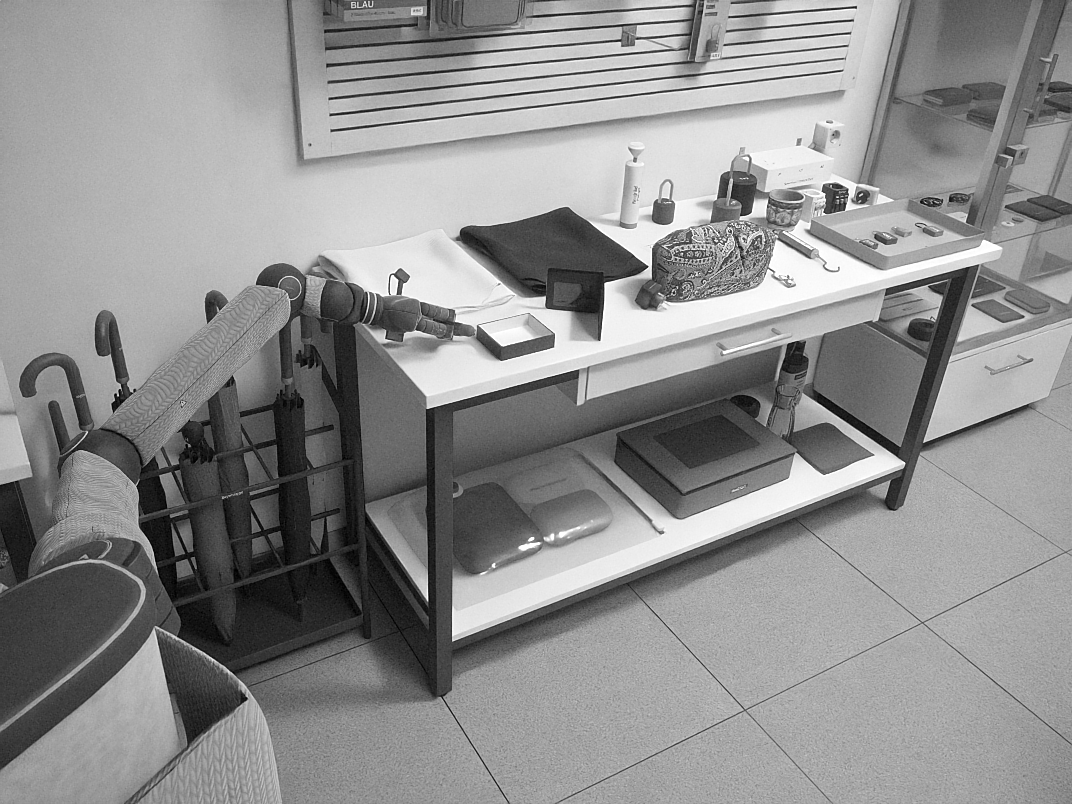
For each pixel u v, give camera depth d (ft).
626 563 7.941
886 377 10.199
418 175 7.343
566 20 7.231
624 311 6.852
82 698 2.273
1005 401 10.806
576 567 7.871
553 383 6.469
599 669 7.759
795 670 7.851
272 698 7.361
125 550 3.361
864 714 7.510
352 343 7.437
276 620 7.789
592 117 7.766
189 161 6.438
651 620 8.241
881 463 9.307
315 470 6.836
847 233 8.236
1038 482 10.194
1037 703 7.686
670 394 10.028
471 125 7.254
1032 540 9.386
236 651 7.499
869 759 7.162
